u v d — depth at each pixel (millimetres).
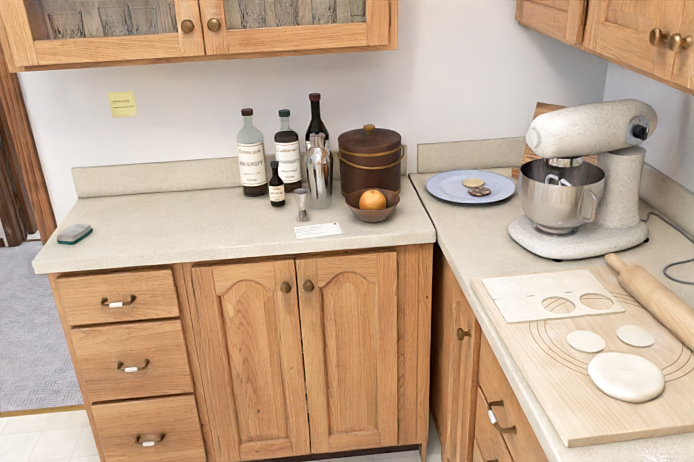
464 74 1993
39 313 3124
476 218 1778
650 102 1800
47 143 1967
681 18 1109
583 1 1482
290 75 1945
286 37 1580
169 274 1721
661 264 1507
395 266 1775
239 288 1767
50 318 3079
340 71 1953
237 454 2025
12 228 3759
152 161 2023
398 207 1868
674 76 1140
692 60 1085
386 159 1851
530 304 1330
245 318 1807
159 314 1773
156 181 2032
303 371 1906
